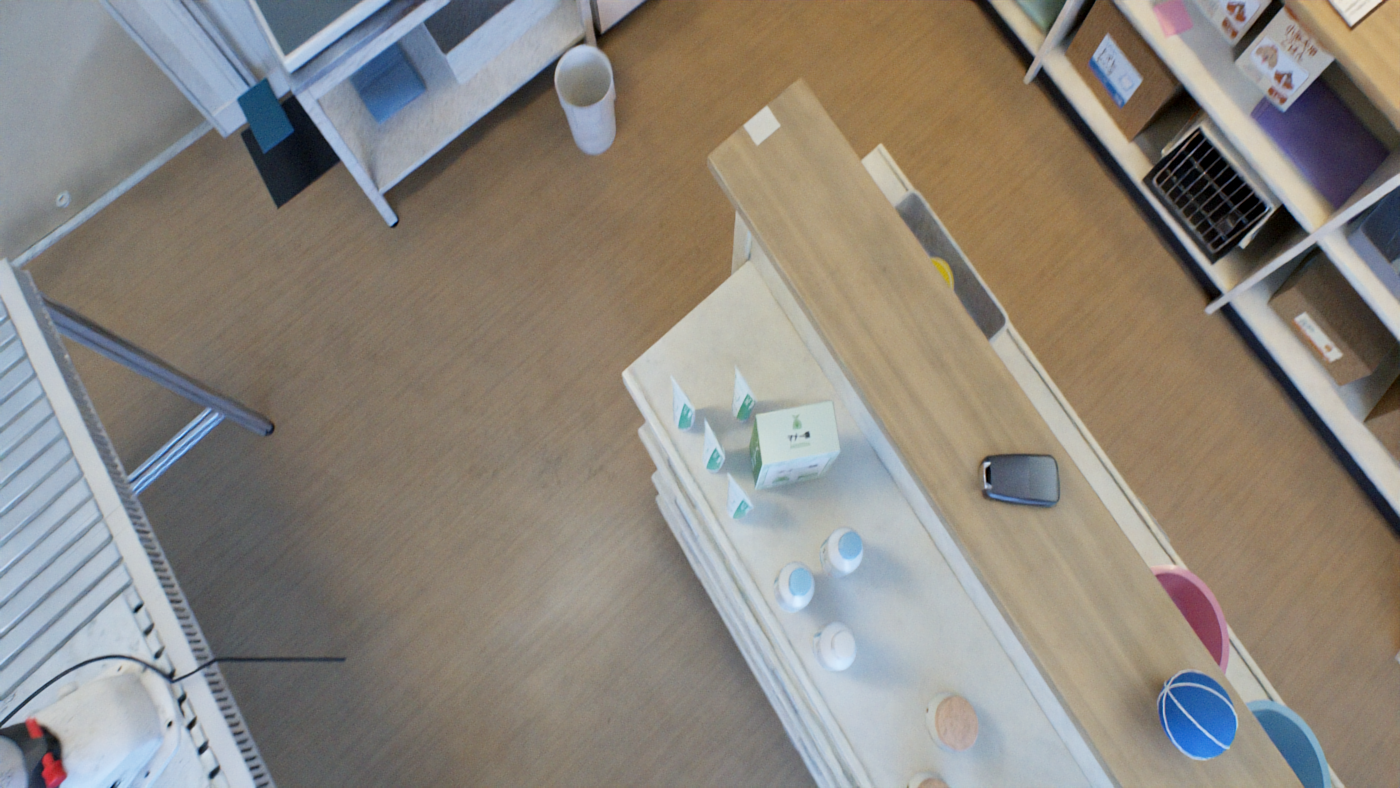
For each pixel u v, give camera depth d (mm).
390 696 1917
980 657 924
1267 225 2121
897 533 958
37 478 1144
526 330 2146
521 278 2182
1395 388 1979
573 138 2289
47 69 2337
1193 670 662
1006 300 2173
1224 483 2053
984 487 717
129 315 2151
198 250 2199
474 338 2139
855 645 856
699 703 1916
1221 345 2144
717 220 2228
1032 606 704
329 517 2021
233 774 1052
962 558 897
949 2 2408
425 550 2002
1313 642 1957
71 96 2315
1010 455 721
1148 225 2230
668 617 1965
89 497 1144
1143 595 706
